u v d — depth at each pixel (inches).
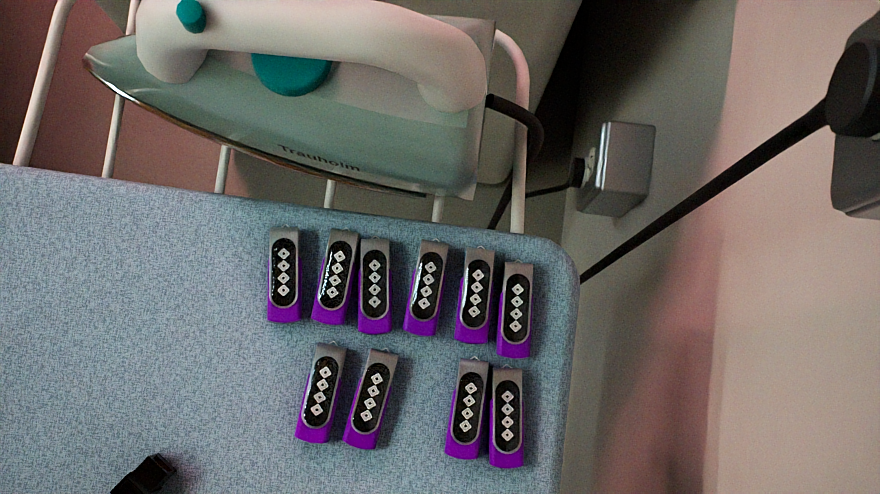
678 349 25.92
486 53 17.55
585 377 40.14
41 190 19.16
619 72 41.95
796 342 17.87
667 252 28.58
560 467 18.72
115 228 19.06
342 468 18.44
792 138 13.30
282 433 18.52
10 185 19.17
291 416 18.57
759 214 20.84
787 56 20.58
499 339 18.50
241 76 17.29
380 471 18.44
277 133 18.19
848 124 11.24
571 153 54.93
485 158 47.04
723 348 22.07
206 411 18.57
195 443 18.48
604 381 35.82
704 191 17.08
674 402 25.66
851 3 17.68
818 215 17.66
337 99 17.17
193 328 18.80
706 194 17.08
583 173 34.87
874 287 15.12
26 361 18.68
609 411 34.19
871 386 14.81
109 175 20.03
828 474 15.91
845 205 12.20
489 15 28.90
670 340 26.88
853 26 17.42
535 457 18.50
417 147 17.41
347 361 18.73
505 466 18.13
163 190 19.28
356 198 54.44
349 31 14.97
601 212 35.94
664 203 29.83
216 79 17.46
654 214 31.03
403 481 18.41
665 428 26.26
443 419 18.59
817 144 18.20
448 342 18.80
